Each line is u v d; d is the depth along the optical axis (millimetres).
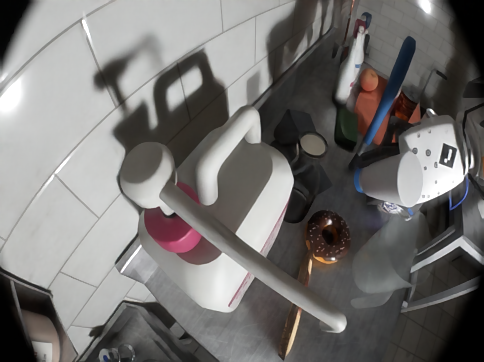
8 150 104
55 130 147
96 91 172
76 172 187
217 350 306
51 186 161
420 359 744
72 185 187
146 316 398
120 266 293
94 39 144
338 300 340
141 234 195
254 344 311
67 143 165
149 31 192
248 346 309
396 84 294
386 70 1447
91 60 152
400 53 259
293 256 395
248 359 296
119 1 144
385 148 242
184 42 242
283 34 457
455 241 426
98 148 203
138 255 316
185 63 262
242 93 429
